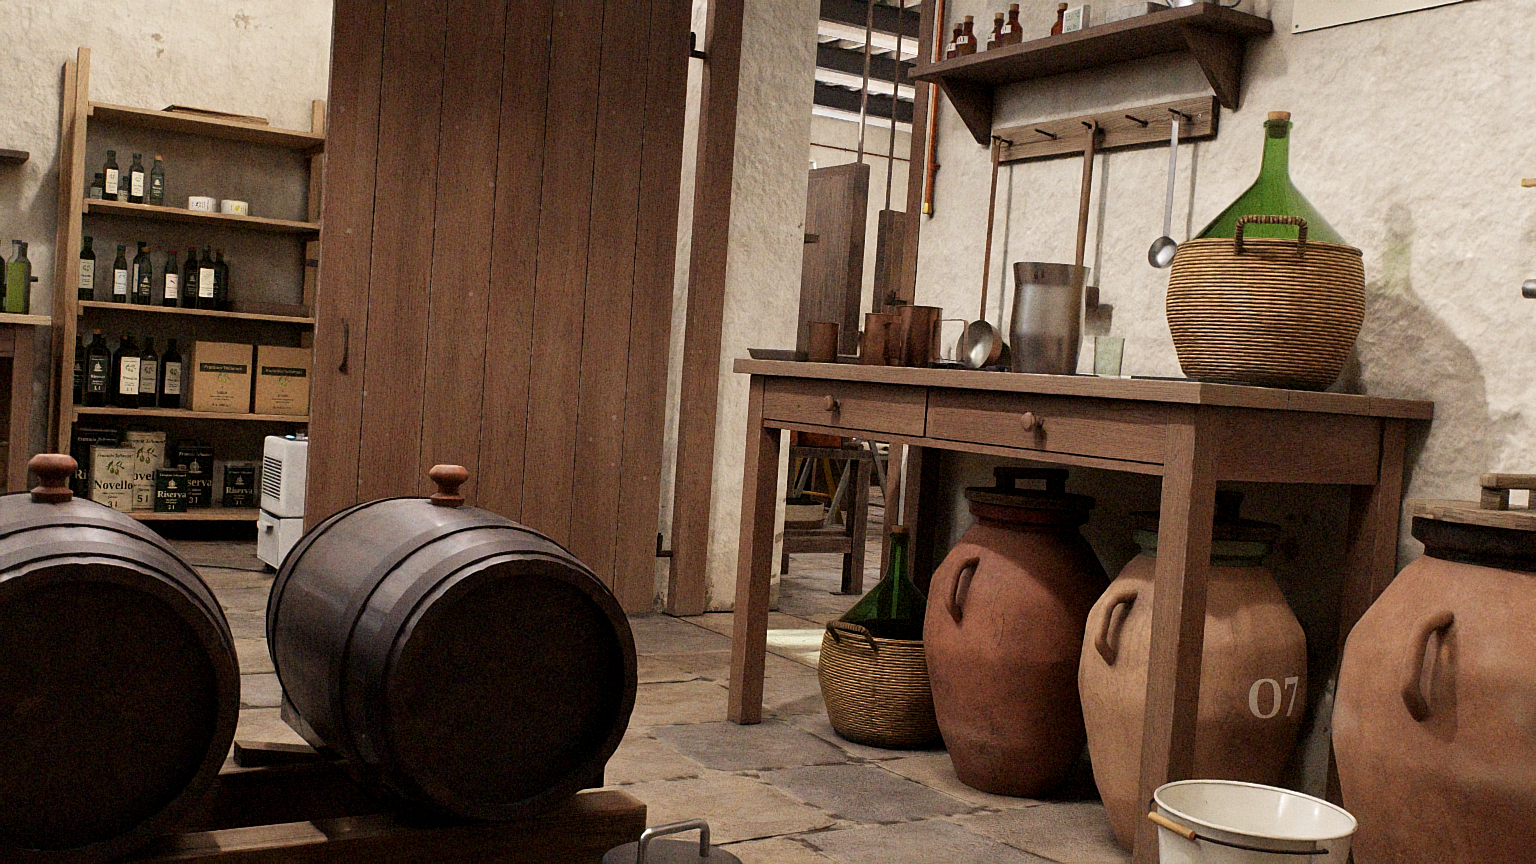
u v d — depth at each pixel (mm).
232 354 5870
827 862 2499
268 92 6170
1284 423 2435
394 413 4361
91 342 5875
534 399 4578
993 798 2958
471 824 1620
